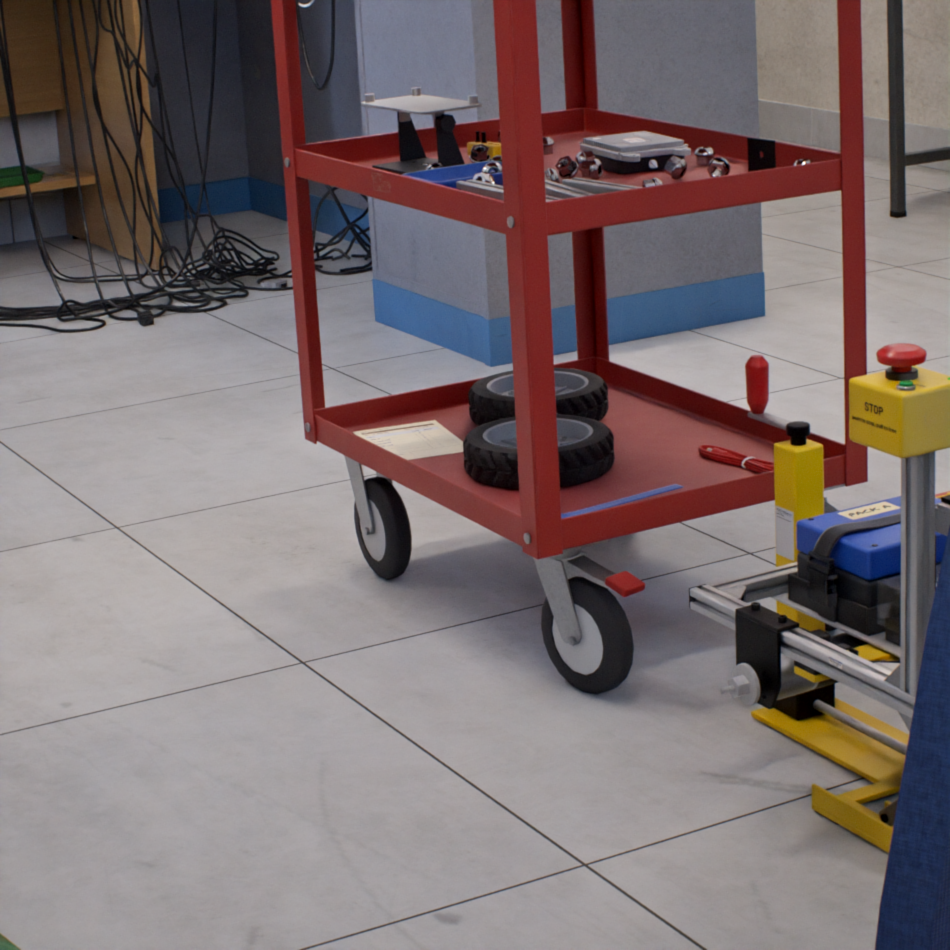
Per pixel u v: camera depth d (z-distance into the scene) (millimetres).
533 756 2214
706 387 3524
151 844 2068
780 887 1917
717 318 3920
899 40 4679
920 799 437
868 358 3643
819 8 5662
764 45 5903
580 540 2303
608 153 2515
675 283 3863
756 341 3794
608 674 2316
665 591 2646
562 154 2671
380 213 4010
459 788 2152
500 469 2483
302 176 2628
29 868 2031
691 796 2104
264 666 2487
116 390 3721
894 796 2075
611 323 3817
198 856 2040
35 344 4087
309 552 2858
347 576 2762
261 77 5126
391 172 2605
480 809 2104
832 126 5692
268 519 3000
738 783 2125
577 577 2344
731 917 1871
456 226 3761
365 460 2618
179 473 3232
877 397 1725
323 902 1941
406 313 3978
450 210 2312
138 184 4464
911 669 1789
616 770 2171
